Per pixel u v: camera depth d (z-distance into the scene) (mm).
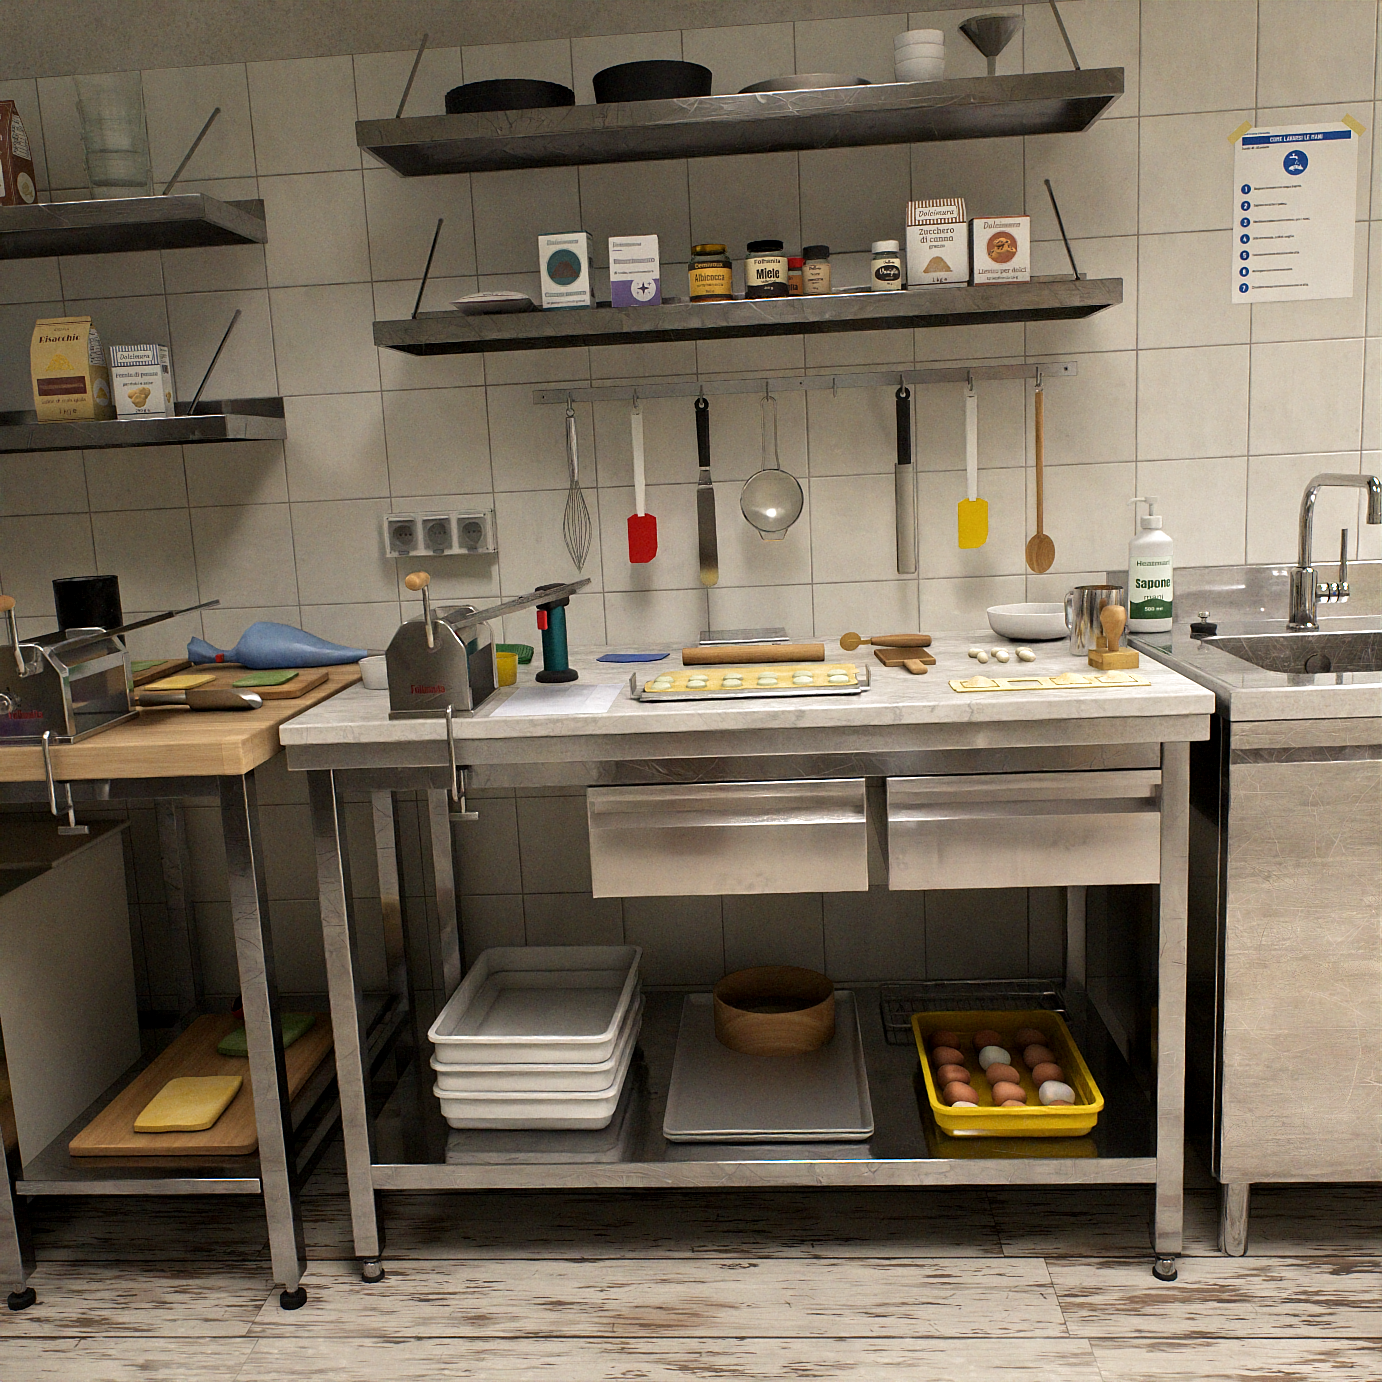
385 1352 1909
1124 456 2437
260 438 2405
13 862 2305
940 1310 1940
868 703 1837
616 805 1941
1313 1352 1813
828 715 1832
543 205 2430
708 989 2673
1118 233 2371
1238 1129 1929
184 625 2616
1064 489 2455
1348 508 2426
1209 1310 1911
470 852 2657
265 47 2416
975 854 1888
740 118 2135
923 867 1897
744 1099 2164
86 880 2412
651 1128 2108
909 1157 1984
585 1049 2069
